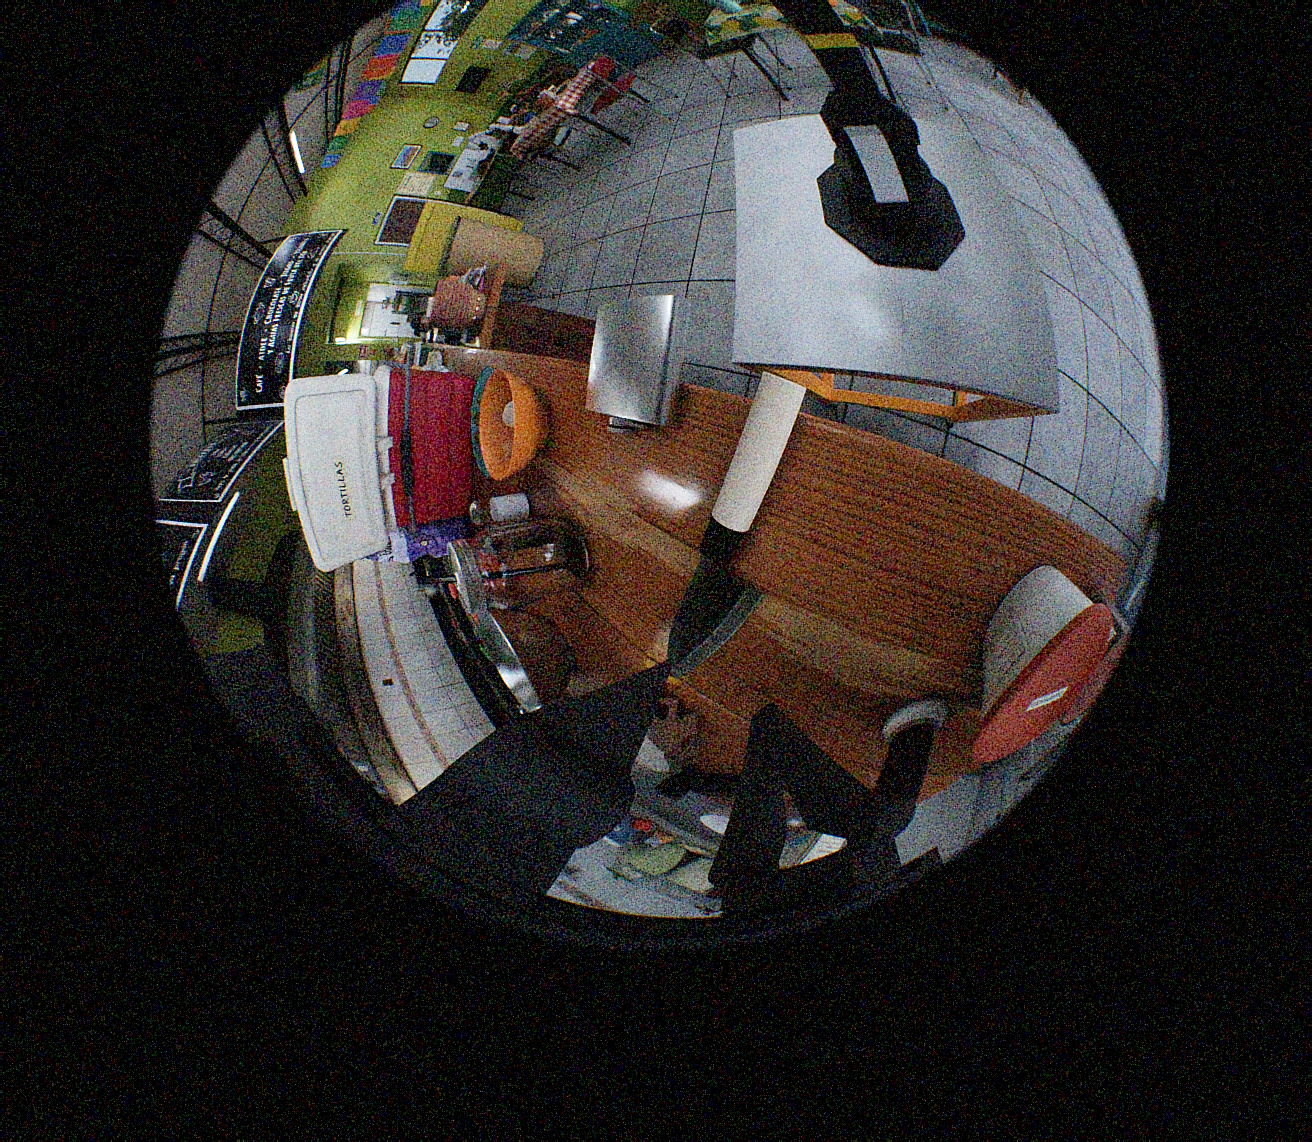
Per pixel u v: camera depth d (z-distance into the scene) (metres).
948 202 0.147
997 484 0.089
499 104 2.122
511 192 2.400
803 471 0.174
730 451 0.206
